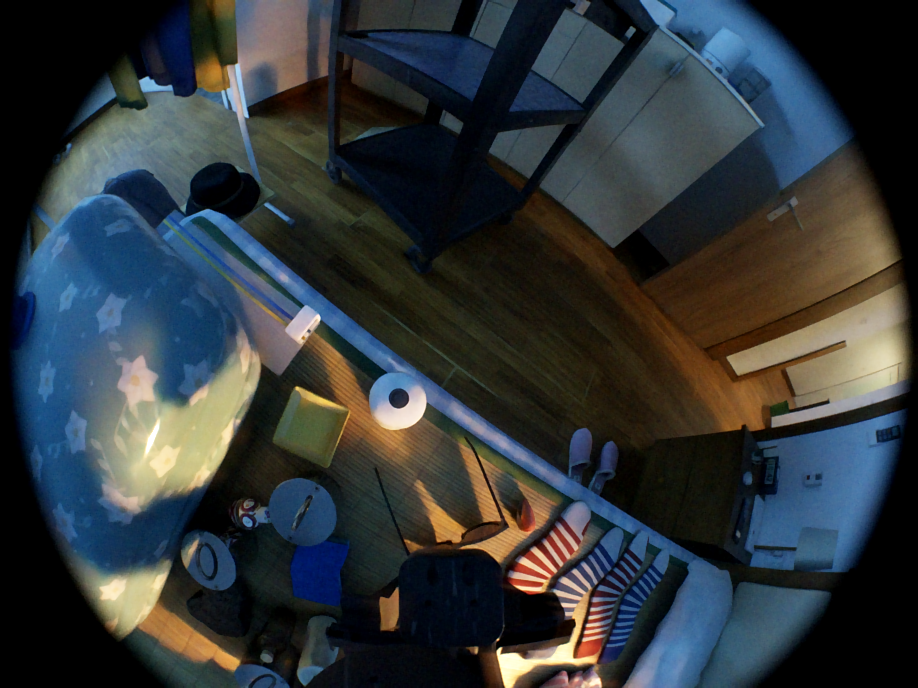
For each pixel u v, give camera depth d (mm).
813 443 548
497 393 1000
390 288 996
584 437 1005
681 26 491
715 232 1229
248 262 378
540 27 250
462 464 394
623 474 1066
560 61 776
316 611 258
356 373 388
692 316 1409
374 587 298
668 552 446
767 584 350
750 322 1162
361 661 56
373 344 413
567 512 409
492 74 355
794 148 540
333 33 438
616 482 1043
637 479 1082
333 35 444
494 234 1233
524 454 435
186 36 137
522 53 297
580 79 805
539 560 368
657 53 535
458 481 384
